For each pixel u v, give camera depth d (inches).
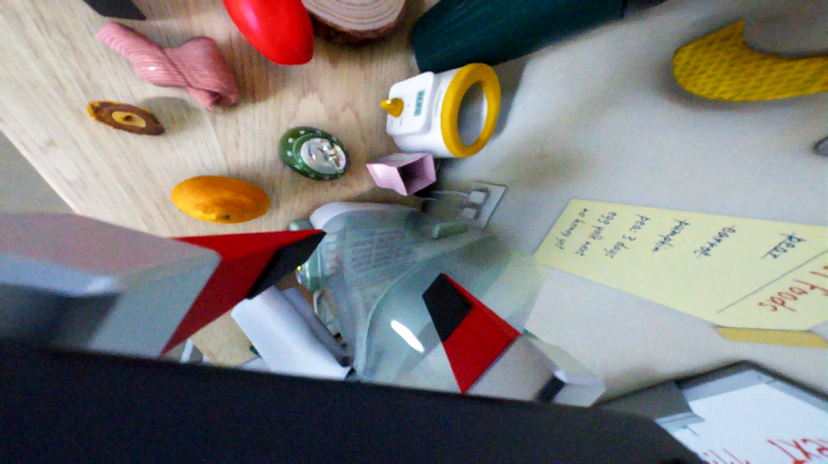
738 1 5.59
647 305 8.07
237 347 12.64
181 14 4.93
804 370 5.78
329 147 6.89
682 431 7.69
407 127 8.65
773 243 5.78
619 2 4.70
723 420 6.87
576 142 8.91
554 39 6.07
